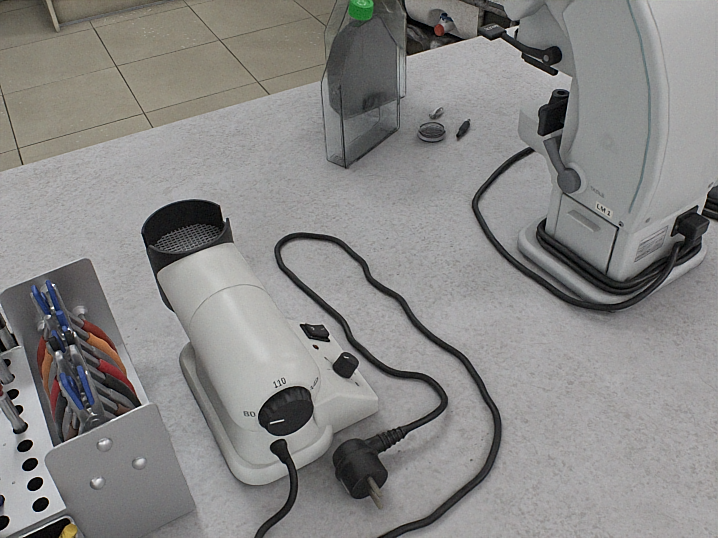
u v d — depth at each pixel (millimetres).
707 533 549
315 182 924
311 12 3249
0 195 931
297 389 525
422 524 559
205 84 2761
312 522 570
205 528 570
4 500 510
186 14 3292
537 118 777
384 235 837
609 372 672
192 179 940
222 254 615
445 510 568
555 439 619
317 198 898
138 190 927
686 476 587
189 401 666
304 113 1058
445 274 783
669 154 612
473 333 716
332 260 808
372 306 750
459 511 572
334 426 619
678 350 688
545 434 623
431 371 682
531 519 564
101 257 828
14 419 543
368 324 731
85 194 925
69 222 881
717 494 573
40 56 3020
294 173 941
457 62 1163
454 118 1031
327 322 735
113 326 657
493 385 666
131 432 488
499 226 842
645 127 600
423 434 629
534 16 681
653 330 709
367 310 746
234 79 2782
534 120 775
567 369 677
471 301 750
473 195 889
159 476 531
